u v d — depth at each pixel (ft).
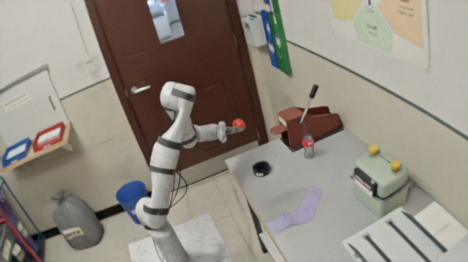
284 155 5.527
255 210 4.618
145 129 8.463
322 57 5.633
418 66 3.413
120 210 9.165
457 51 2.725
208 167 9.603
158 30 25.129
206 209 8.661
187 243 4.492
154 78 7.988
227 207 8.559
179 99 3.577
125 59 7.532
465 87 2.788
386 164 3.830
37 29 6.391
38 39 6.501
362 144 5.262
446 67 2.974
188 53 8.020
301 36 6.067
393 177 3.620
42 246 8.249
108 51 7.250
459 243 2.398
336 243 3.781
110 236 8.420
